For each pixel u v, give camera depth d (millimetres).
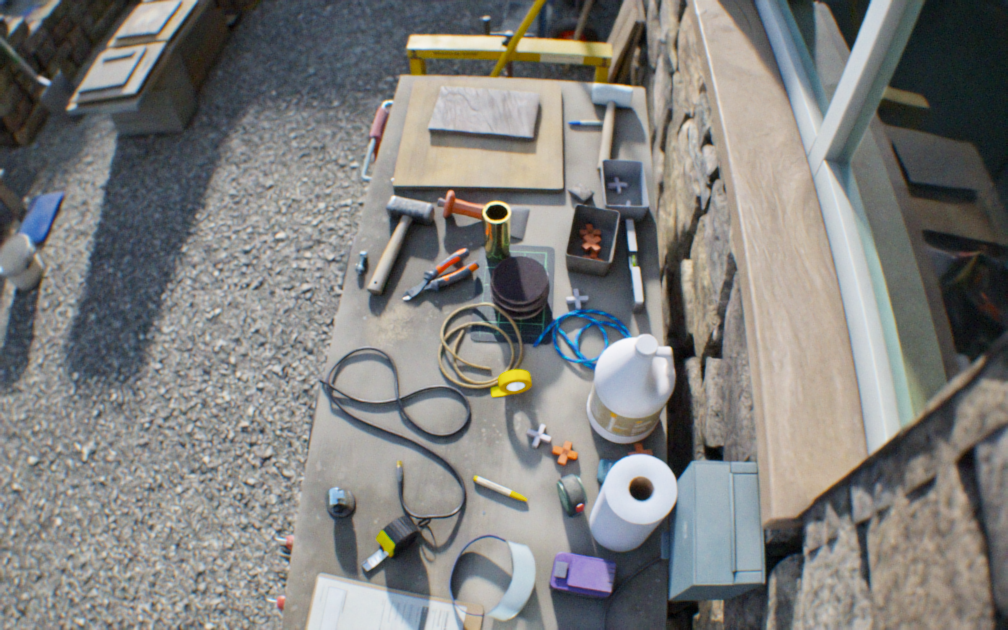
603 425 1363
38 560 1928
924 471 556
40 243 2675
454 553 1283
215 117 3078
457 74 3211
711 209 1490
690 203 1744
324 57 3304
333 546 1281
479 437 1410
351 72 3226
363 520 1312
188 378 2335
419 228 1688
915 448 581
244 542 2037
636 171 1755
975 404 476
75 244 2665
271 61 3301
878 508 637
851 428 936
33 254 2464
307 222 2713
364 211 1716
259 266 2603
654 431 1421
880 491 641
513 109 1865
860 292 995
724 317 1472
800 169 1206
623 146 1849
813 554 796
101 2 3464
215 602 1921
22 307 2489
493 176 1757
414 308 1568
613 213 1643
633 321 1559
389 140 1851
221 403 2290
